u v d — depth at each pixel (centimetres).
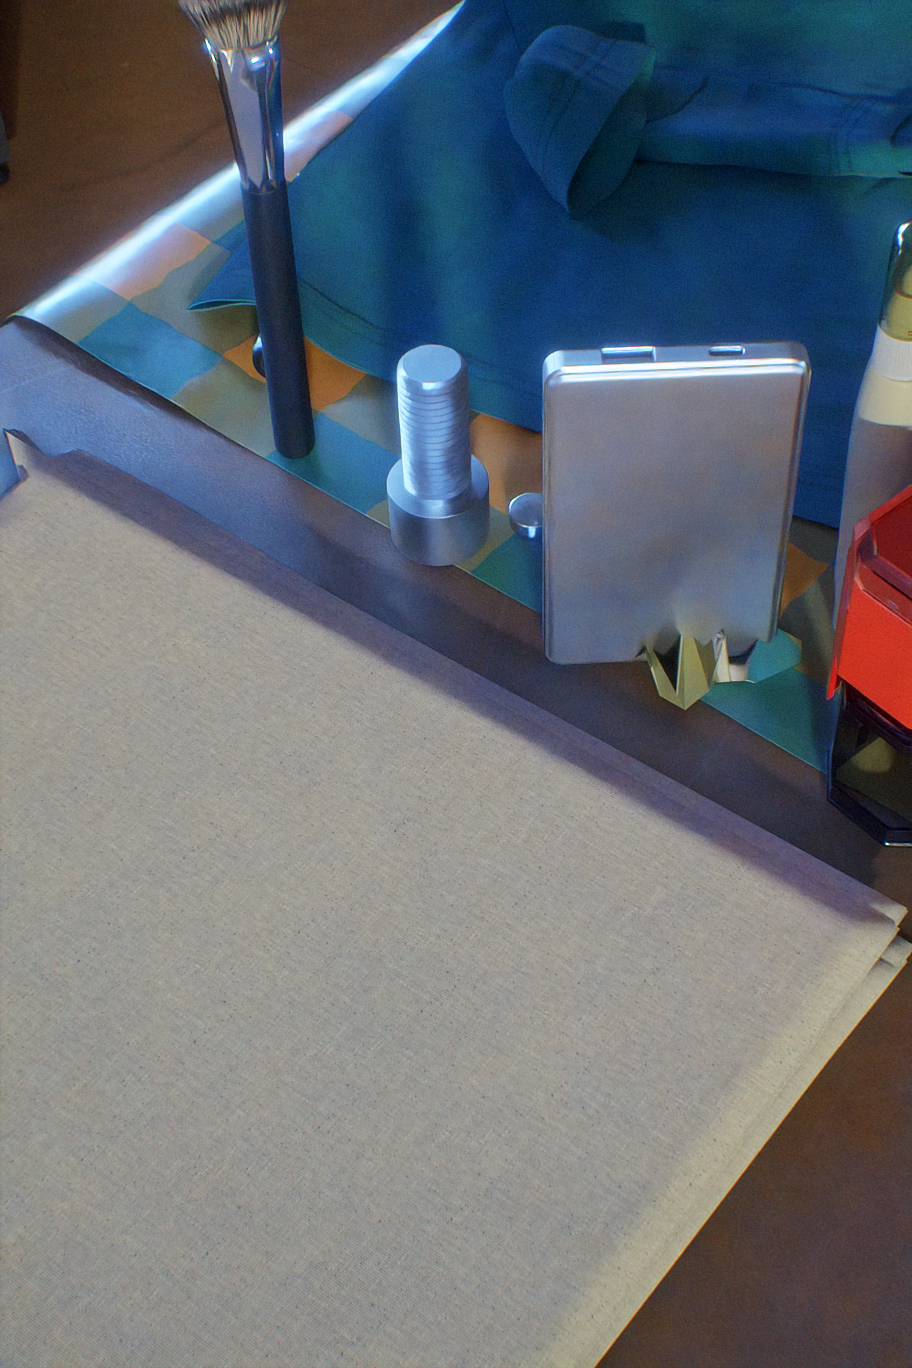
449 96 75.3
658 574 55.3
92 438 65.3
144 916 52.0
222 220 71.6
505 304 68.5
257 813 54.0
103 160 228.7
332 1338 44.6
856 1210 47.3
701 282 68.9
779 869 52.3
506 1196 46.7
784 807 54.9
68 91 237.7
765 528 54.1
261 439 64.9
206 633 58.3
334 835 53.5
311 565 61.3
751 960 50.6
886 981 50.9
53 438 65.4
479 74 76.2
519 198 72.2
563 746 55.2
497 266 69.8
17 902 52.4
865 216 71.0
